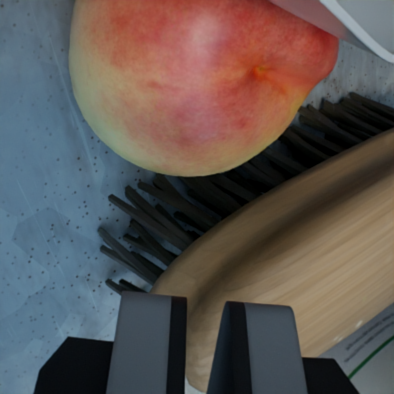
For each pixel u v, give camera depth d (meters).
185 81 0.143
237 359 0.053
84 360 0.056
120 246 0.221
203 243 0.193
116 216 0.233
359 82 0.292
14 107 0.190
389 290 0.217
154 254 0.223
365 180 0.210
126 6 0.141
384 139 0.231
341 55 0.276
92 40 0.150
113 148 0.174
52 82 0.195
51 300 0.229
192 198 0.254
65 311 0.236
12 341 0.225
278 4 0.104
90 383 0.054
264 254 0.182
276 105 0.161
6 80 0.184
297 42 0.150
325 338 0.201
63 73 0.196
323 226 0.189
